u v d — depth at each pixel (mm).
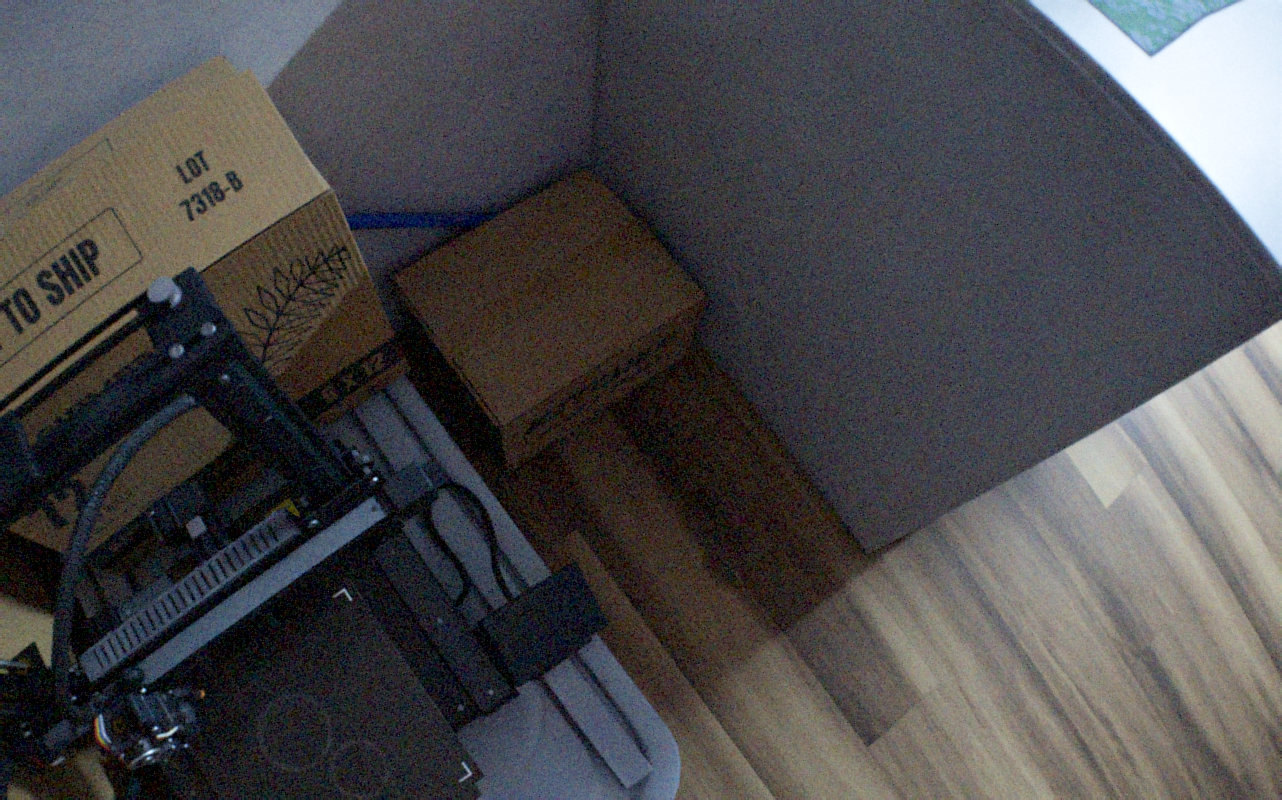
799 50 700
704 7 774
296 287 655
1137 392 582
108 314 543
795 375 1142
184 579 599
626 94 1043
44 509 653
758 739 1189
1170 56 448
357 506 634
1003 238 629
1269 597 1241
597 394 1240
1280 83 454
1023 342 685
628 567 1264
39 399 341
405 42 815
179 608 592
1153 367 550
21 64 531
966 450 871
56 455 341
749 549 1272
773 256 997
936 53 558
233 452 803
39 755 567
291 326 696
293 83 770
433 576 792
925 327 811
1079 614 1239
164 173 533
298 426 479
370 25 761
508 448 1200
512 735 805
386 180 1020
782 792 1165
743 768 1177
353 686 693
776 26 703
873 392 983
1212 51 456
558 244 1176
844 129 725
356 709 687
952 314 757
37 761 562
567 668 824
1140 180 461
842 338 973
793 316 1047
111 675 587
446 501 873
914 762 1175
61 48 547
